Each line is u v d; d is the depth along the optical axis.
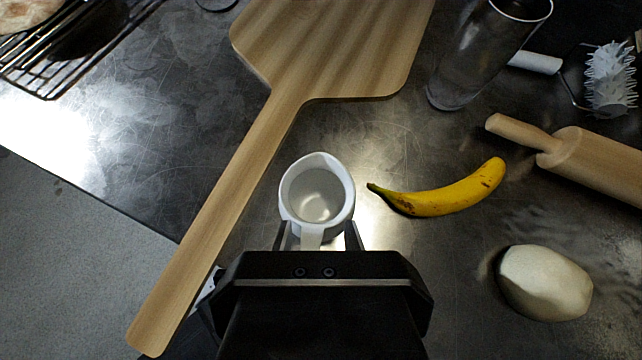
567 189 0.303
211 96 0.348
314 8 0.407
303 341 0.091
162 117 0.334
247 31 0.382
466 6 0.425
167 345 0.230
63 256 1.108
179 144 0.319
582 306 0.214
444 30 0.403
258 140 0.310
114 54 0.374
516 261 0.247
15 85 0.350
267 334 0.093
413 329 0.095
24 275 1.077
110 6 0.414
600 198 0.299
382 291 0.112
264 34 0.380
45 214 1.177
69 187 1.228
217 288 0.125
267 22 0.391
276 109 0.328
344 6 0.411
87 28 0.394
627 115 0.345
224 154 0.314
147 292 1.059
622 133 0.334
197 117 0.334
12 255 1.107
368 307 0.104
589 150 0.262
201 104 0.342
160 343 0.229
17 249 1.117
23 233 1.143
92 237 1.140
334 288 0.114
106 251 1.118
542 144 0.288
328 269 0.122
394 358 0.085
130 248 1.125
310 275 0.119
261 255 0.133
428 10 0.410
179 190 0.296
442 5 0.426
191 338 0.856
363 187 0.300
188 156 0.313
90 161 0.308
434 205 0.266
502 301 0.256
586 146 0.262
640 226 0.287
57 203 1.197
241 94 0.350
